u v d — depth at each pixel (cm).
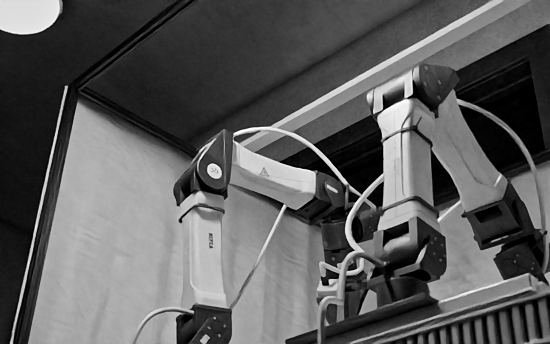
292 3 259.0
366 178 344.2
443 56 238.6
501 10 152.4
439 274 95.8
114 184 175.9
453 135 118.5
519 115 303.9
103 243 167.7
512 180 197.2
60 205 163.5
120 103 306.3
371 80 171.0
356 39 272.1
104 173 174.9
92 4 262.5
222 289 126.0
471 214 122.5
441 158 121.1
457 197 205.4
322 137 263.6
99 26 271.1
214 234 130.4
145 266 173.8
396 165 105.7
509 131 119.3
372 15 262.3
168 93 300.1
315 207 148.2
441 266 96.8
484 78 222.4
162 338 171.4
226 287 189.0
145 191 182.4
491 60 222.4
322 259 219.3
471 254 196.6
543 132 200.0
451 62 235.2
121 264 169.9
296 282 208.3
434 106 112.6
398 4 257.7
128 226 175.0
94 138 177.0
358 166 260.5
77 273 160.2
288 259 209.9
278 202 211.2
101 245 167.1
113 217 172.5
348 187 148.1
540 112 203.2
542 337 67.2
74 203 167.0
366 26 266.7
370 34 267.9
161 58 283.7
